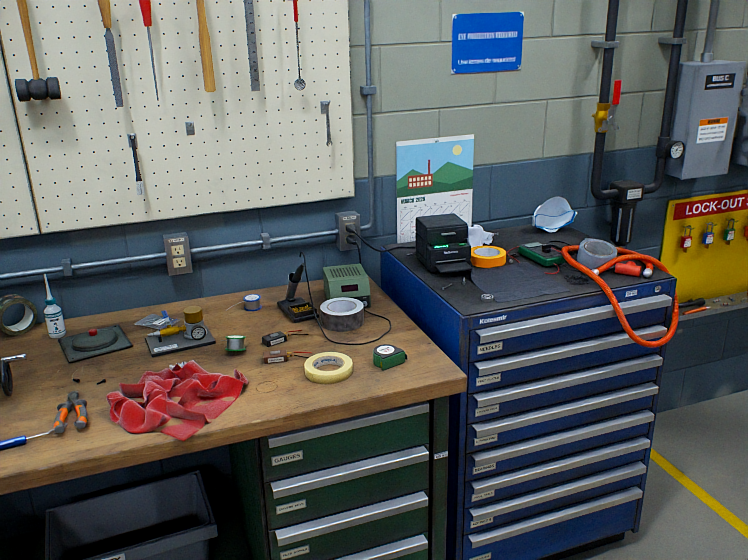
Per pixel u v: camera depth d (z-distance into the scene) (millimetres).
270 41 2000
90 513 2145
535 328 1870
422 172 2331
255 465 1703
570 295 1920
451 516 2092
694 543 2419
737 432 3011
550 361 1970
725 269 2976
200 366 1802
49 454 1468
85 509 2136
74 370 1797
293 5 1954
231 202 2124
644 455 2254
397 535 1884
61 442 1507
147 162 1999
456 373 1741
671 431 3028
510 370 1930
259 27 1977
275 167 2133
